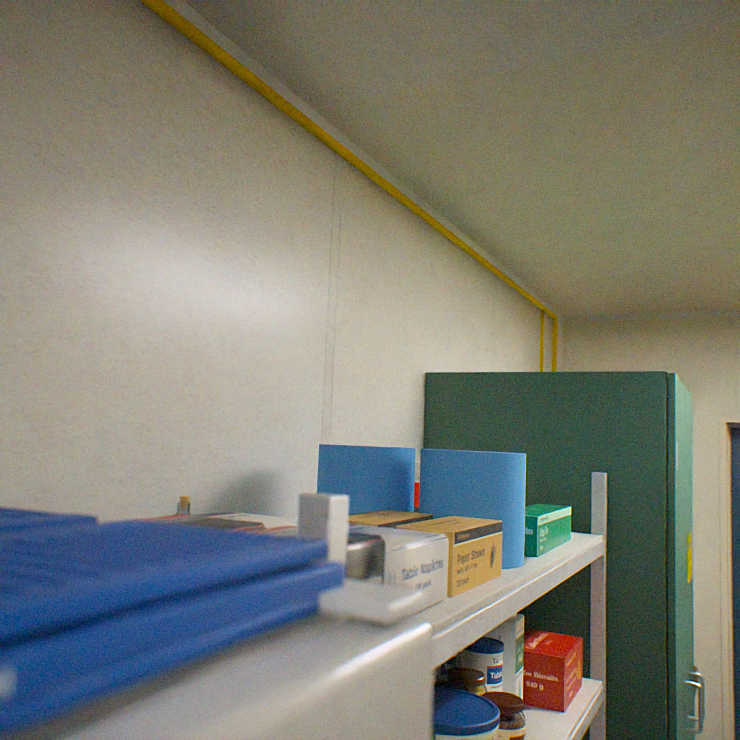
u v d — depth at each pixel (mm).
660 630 1797
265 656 373
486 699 1192
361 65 1387
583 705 1590
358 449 1315
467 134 1668
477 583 1045
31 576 337
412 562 835
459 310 2414
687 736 2074
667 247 2498
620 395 1893
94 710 304
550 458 1956
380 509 1308
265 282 1424
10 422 929
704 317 3529
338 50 1338
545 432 1969
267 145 1433
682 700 1936
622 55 1318
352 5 1201
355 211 1760
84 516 566
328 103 1546
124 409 1098
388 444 1922
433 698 1190
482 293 2631
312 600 443
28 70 957
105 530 496
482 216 2247
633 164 1802
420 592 473
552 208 2147
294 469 1515
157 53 1165
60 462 996
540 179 1923
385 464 1317
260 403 1408
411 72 1404
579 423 1932
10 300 930
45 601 283
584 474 1913
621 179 1902
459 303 2414
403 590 473
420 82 1441
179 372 1205
